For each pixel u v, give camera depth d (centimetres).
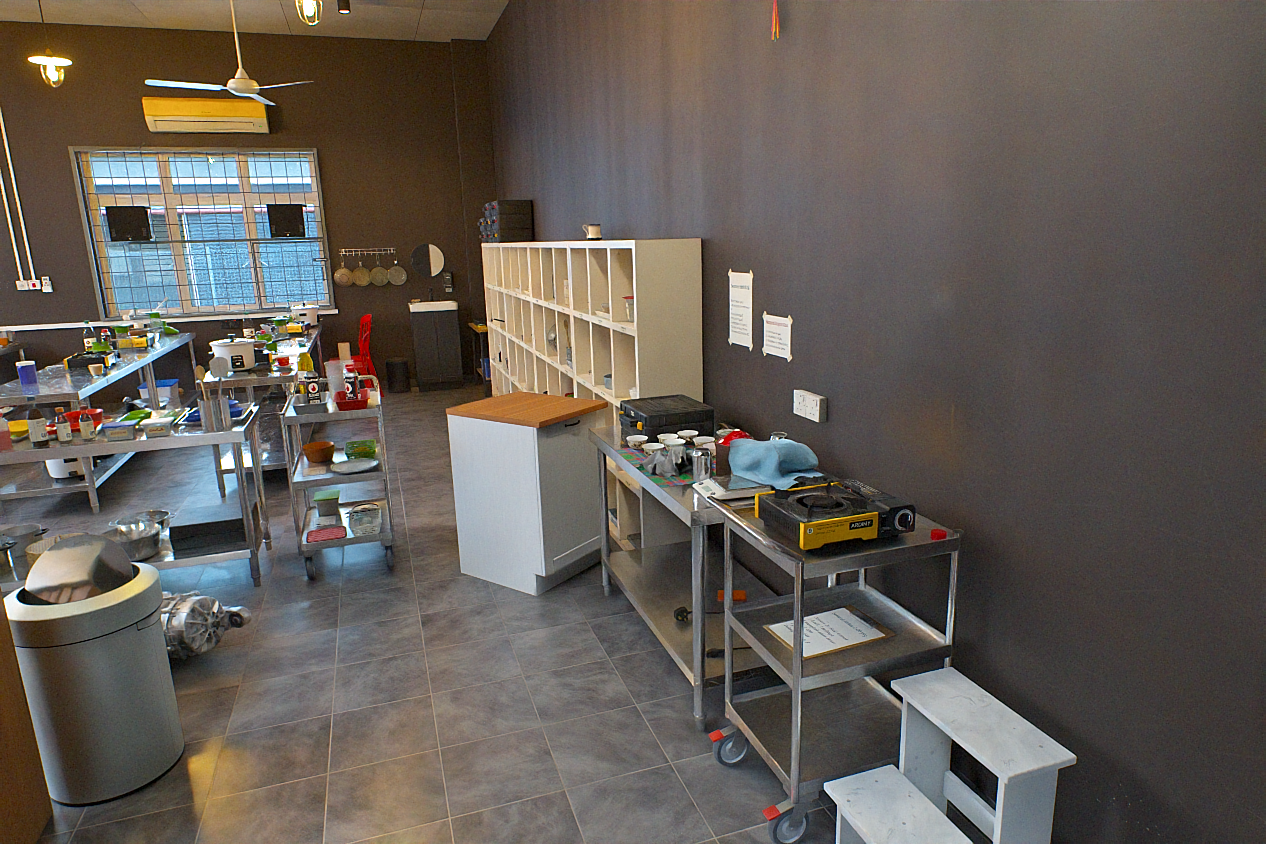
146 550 374.1
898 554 202.0
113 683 235.1
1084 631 181.2
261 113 794.6
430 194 883.0
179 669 314.9
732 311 340.2
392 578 395.0
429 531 458.1
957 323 210.3
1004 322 194.7
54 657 226.7
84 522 490.5
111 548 244.7
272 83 811.2
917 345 226.7
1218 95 141.4
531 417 355.8
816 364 279.8
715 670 265.6
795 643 198.1
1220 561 149.6
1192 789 159.8
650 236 428.0
